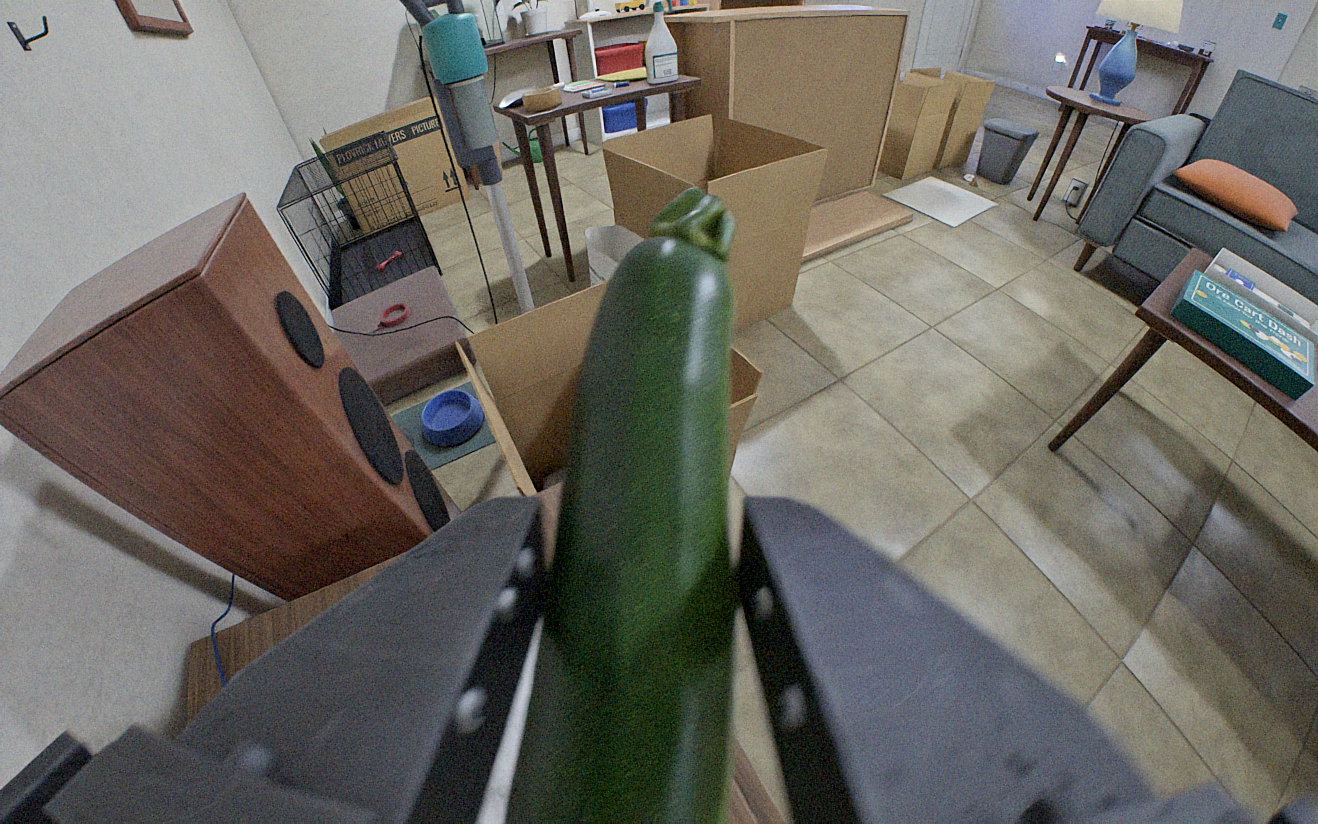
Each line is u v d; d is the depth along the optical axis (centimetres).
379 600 6.7
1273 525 52.6
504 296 161.2
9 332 31.9
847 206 164.0
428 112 196.4
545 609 9.1
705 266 9.4
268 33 170.0
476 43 61.0
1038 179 151.0
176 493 32.7
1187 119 85.7
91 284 29.7
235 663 35.6
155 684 35.3
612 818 6.4
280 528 41.2
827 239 148.9
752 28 111.2
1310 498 51.0
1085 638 57.6
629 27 234.7
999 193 167.1
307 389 34.6
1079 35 232.2
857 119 149.8
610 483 8.6
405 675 5.2
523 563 8.0
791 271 120.7
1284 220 54.1
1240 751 33.8
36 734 21.3
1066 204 155.3
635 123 258.8
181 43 93.5
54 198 41.5
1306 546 46.2
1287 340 35.7
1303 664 35.0
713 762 7.1
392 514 47.0
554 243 182.1
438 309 142.8
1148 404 83.1
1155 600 56.2
